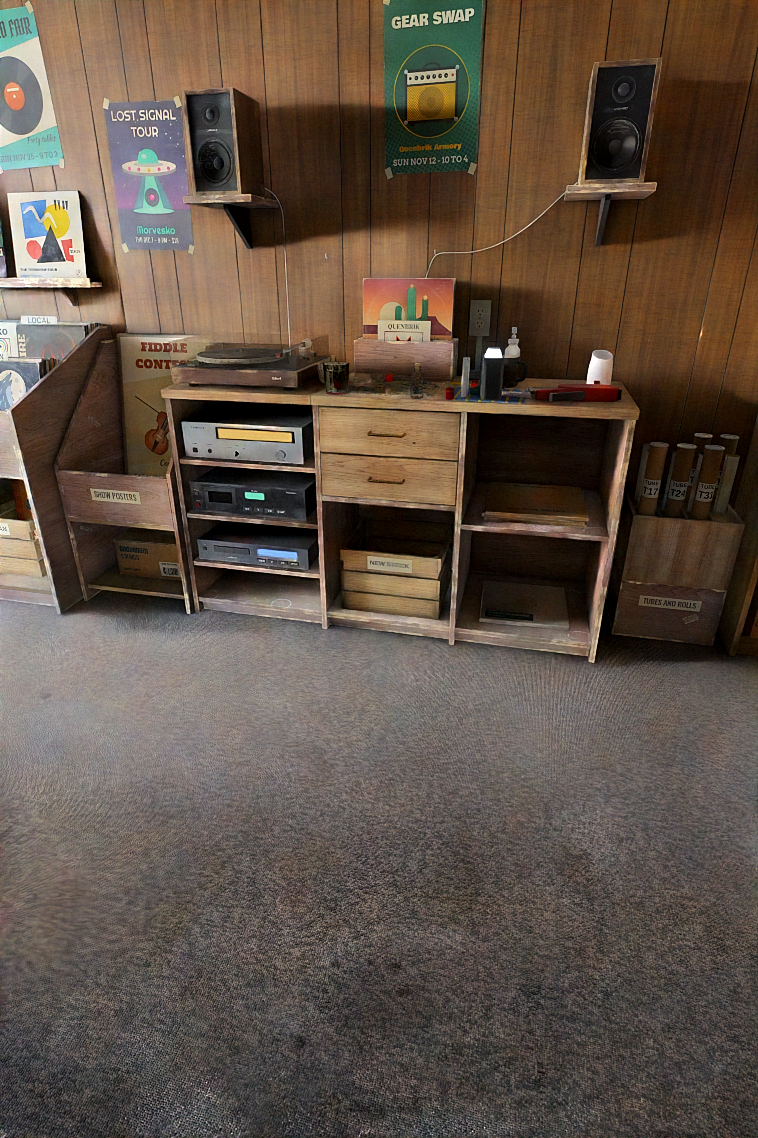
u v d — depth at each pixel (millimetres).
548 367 2243
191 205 2301
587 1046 1089
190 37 2082
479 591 2470
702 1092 1028
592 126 1746
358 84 2026
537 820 1534
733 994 1166
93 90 2218
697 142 1886
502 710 1915
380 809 1566
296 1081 1043
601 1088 1033
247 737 1807
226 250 2338
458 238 2141
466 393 1911
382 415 1960
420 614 2278
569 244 2072
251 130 2047
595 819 1536
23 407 2169
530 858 1435
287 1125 990
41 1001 1158
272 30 2020
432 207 2121
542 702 1950
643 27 1807
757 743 1780
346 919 1302
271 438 2090
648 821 1531
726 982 1186
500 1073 1053
